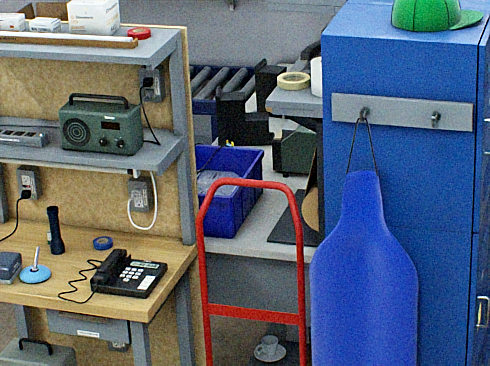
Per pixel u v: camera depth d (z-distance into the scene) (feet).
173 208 13.842
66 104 12.910
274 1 12.495
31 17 19.927
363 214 11.338
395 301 11.526
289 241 13.821
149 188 13.740
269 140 16.446
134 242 13.902
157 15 19.833
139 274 12.987
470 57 10.593
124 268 13.145
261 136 16.393
